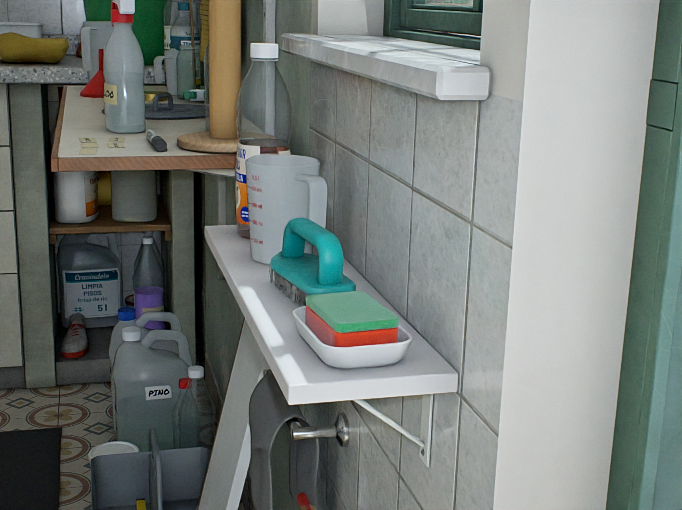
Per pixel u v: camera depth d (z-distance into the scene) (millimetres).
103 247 2988
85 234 2951
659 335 718
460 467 843
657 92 707
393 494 1039
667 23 692
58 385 2718
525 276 731
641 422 745
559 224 727
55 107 2954
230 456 1547
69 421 2493
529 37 684
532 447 771
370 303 886
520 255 725
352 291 920
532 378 755
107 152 1366
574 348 758
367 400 1124
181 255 2702
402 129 962
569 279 741
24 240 2585
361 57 932
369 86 1068
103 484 2067
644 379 740
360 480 1168
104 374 2743
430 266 898
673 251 703
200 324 2844
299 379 811
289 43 1253
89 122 1672
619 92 712
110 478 2069
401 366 846
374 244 1072
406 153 953
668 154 697
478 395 797
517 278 730
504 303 740
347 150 1168
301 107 1407
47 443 2357
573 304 747
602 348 764
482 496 797
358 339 835
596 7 691
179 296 2730
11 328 2619
